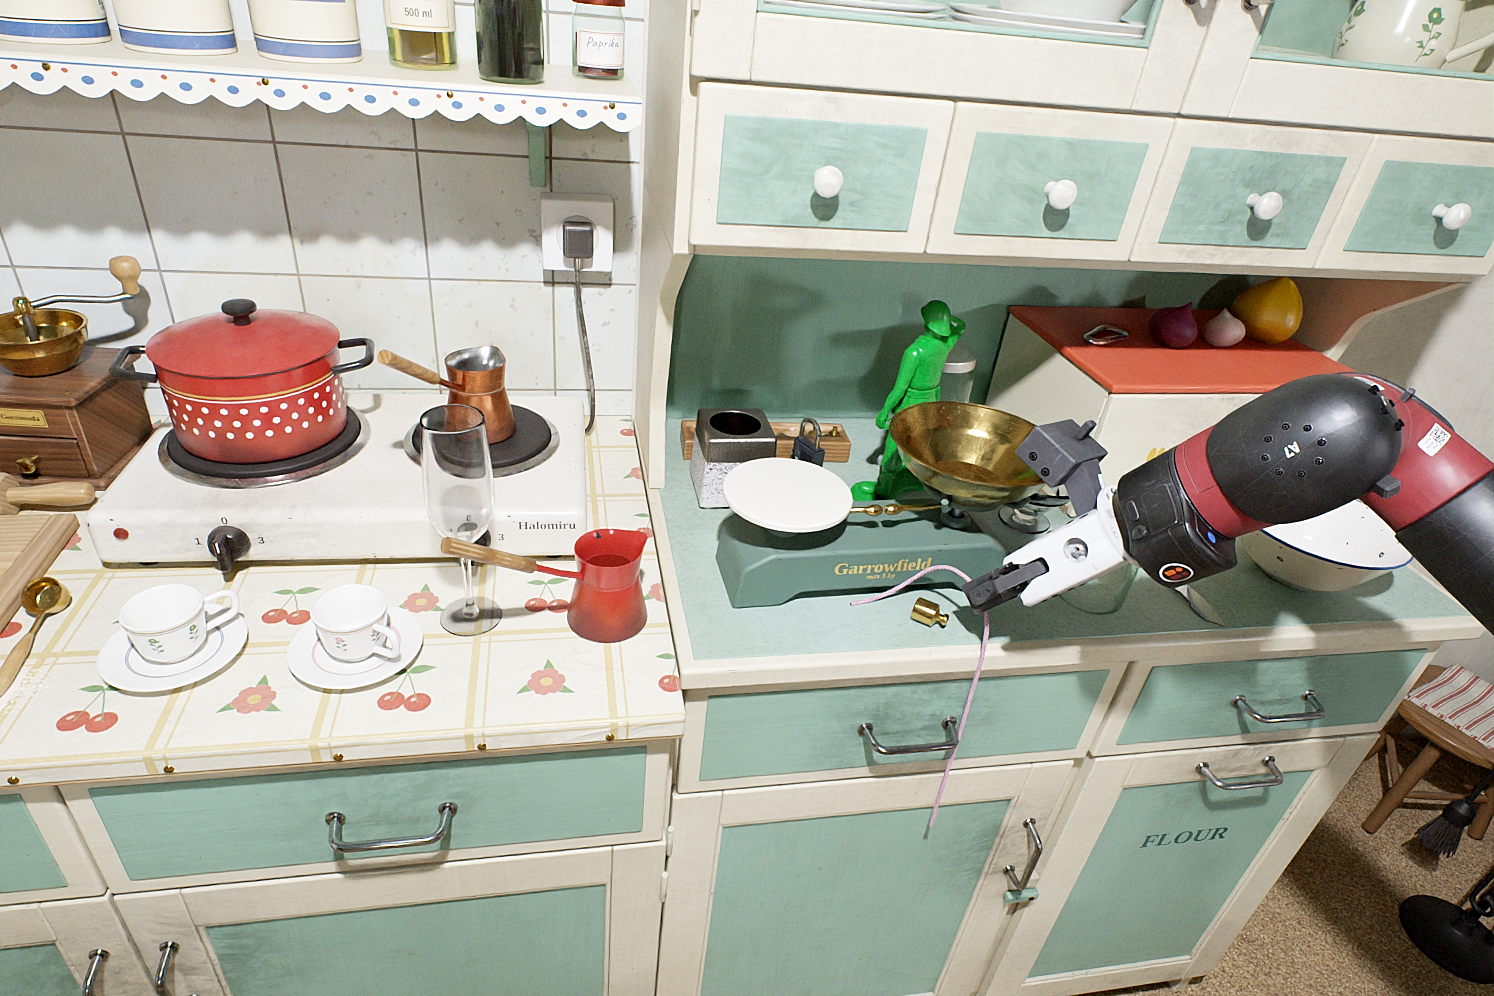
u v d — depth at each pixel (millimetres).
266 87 749
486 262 1064
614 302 1120
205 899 797
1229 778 1108
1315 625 947
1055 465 723
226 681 735
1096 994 1454
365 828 780
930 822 997
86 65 718
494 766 766
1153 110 790
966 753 966
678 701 762
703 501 1018
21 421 907
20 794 691
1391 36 907
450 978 948
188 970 849
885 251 818
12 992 831
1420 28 896
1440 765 1818
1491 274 1355
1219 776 1089
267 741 686
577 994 1012
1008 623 898
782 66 714
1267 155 831
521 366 1146
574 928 938
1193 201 843
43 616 780
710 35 692
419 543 864
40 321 951
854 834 1029
